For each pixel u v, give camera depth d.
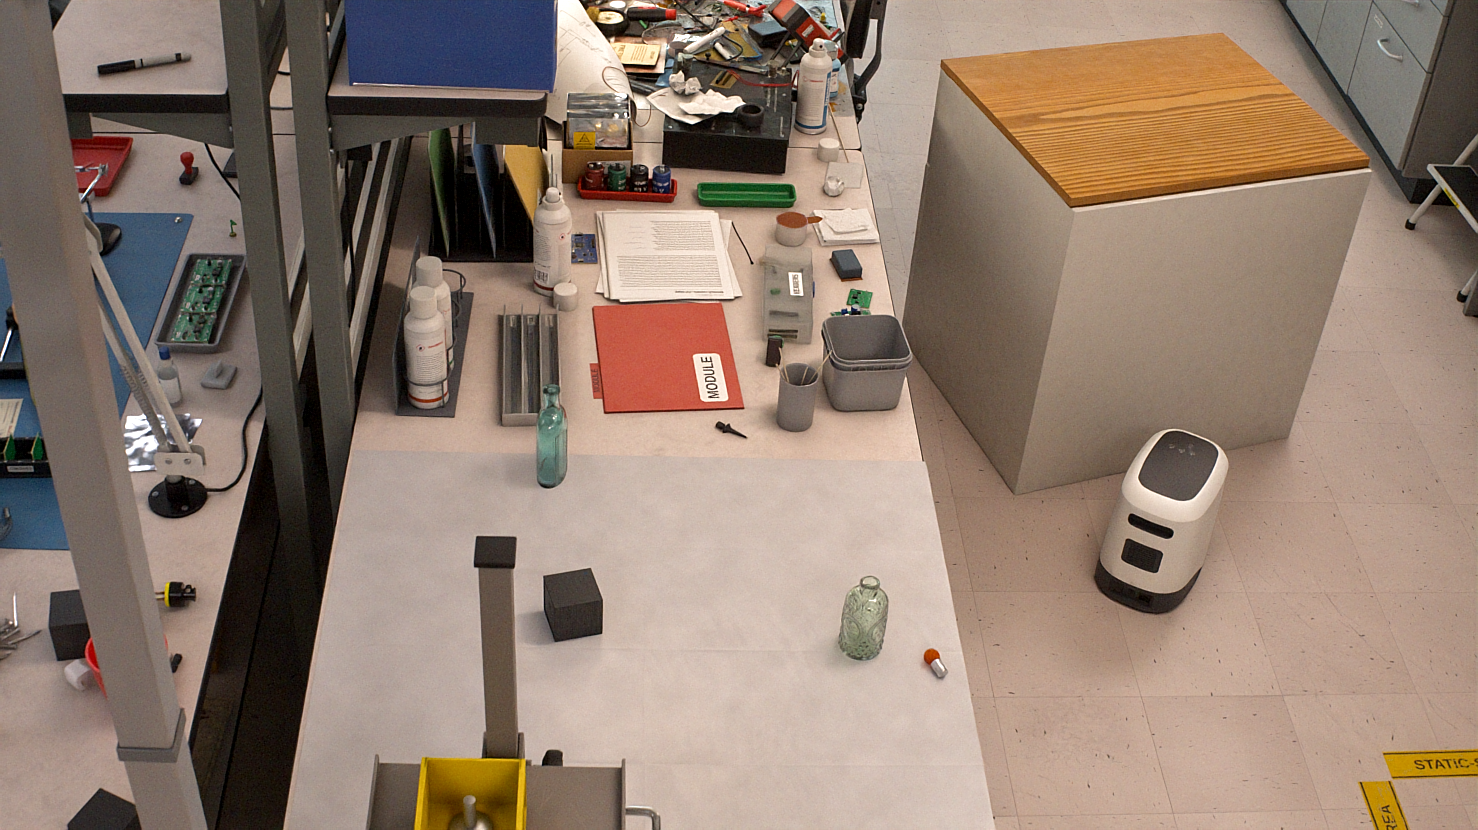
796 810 2.272
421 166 3.426
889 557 2.656
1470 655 3.734
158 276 3.082
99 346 1.499
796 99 3.655
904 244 4.827
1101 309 3.766
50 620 2.333
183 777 1.832
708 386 2.941
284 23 2.860
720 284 3.169
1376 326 4.698
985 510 3.999
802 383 2.822
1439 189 5.027
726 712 2.395
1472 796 3.419
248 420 2.790
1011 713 3.525
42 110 1.314
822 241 3.308
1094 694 3.580
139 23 2.570
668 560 2.617
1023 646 3.674
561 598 2.443
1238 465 4.189
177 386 2.787
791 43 3.916
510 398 2.882
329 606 2.492
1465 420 4.398
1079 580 3.841
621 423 2.857
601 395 2.908
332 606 2.492
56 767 2.224
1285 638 3.741
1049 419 3.925
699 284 3.163
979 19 5.962
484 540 1.728
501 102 2.450
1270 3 6.285
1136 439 4.077
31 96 1.304
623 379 2.939
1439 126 5.064
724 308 3.124
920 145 5.255
